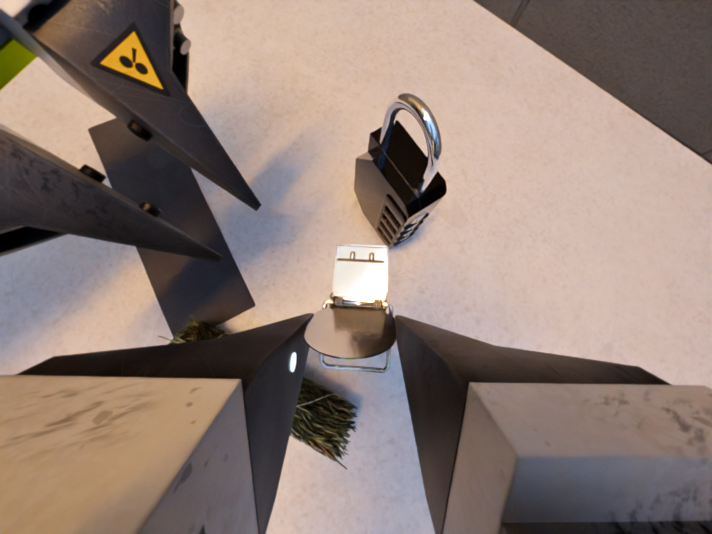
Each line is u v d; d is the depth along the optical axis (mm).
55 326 177
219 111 221
